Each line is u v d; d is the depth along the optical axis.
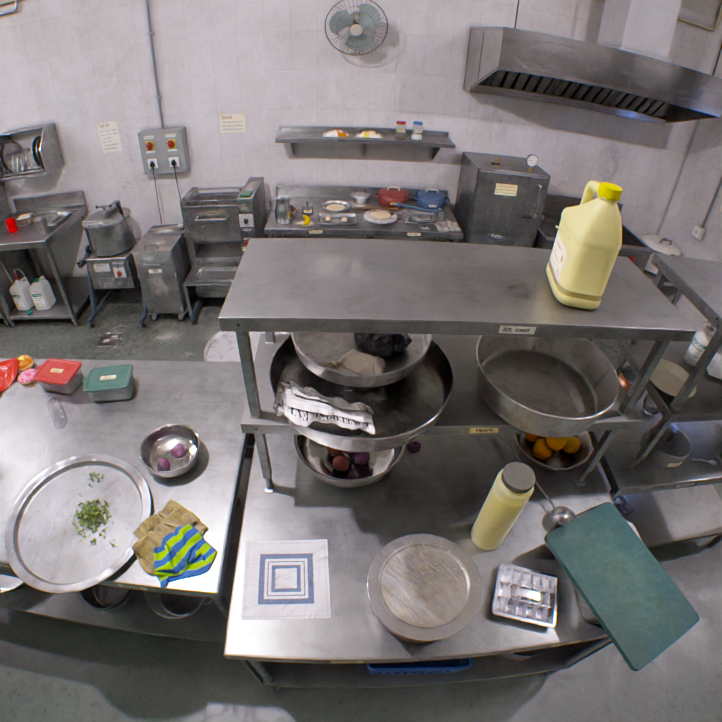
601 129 3.179
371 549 1.319
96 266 3.336
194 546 1.240
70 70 2.780
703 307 1.144
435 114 3.174
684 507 2.087
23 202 3.449
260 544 1.316
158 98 2.982
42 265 3.924
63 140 3.146
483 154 3.279
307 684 1.487
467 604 1.036
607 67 2.219
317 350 1.340
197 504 1.370
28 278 3.800
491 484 1.512
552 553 1.298
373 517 1.409
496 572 1.256
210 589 1.153
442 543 1.176
